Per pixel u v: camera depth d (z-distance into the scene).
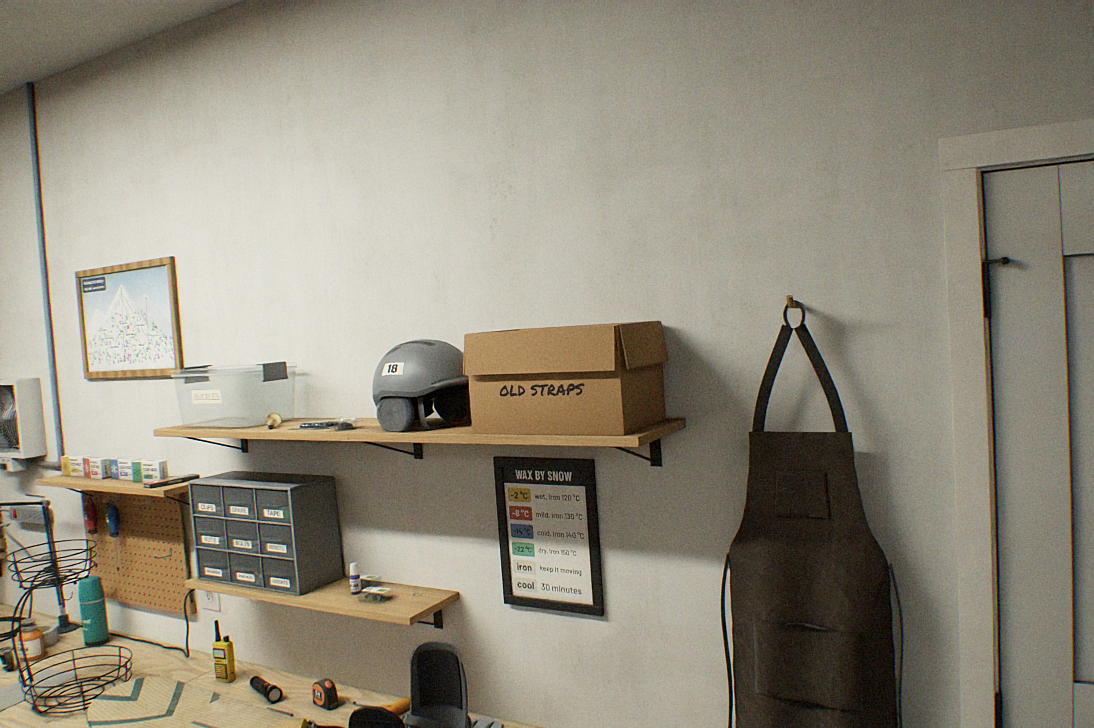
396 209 2.041
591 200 1.783
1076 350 1.373
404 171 2.021
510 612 1.965
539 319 1.867
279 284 2.257
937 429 1.481
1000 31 1.382
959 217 1.423
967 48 1.410
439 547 2.054
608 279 1.777
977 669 1.460
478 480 1.981
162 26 2.381
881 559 1.494
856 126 1.510
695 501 1.718
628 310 1.760
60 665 2.476
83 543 2.822
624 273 1.758
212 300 2.395
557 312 1.843
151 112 2.473
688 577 1.738
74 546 2.851
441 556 2.053
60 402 2.824
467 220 1.941
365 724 1.435
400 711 2.043
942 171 1.433
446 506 2.034
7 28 2.279
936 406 1.479
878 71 1.484
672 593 1.758
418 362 1.786
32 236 2.838
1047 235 1.373
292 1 2.161
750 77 1.597
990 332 1.469
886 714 1.509
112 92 2.561
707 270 1.669
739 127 1.616
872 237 1.511
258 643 2.412
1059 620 1.404
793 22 1.550
